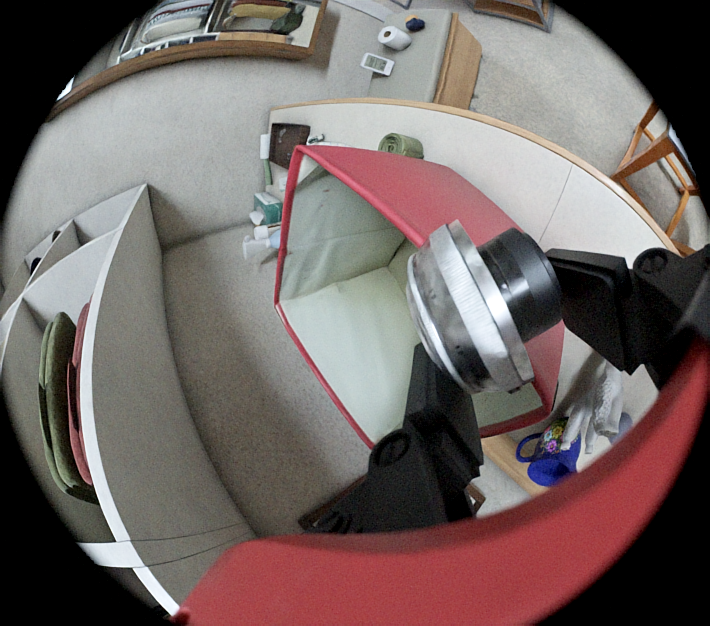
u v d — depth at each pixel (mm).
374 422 310
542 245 256
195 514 125
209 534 116
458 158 302
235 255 764
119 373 143
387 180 161
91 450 52
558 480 206
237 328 535
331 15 370
